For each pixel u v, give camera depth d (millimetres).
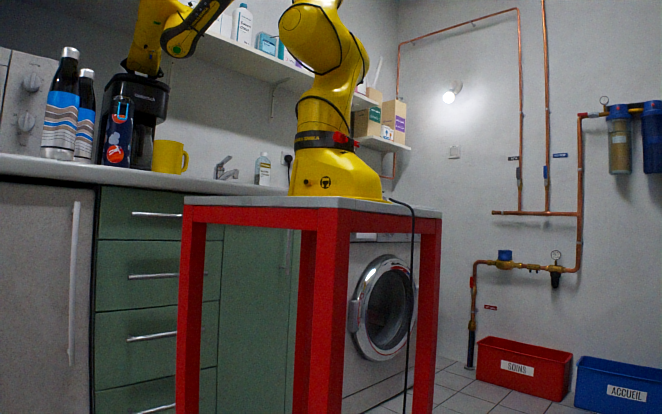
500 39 2144
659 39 1566
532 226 1960
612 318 1656
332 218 496
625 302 1623
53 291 714
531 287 1939
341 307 502
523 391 1740
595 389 1519
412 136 2538
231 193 1005
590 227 1761
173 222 918
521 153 1967
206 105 1609
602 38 1754
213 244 998
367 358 1536
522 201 2007
